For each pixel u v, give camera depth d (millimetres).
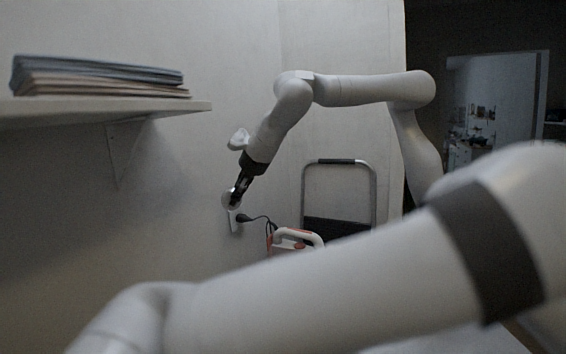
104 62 245
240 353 107
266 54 929
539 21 1640
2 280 253
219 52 670
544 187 94
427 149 508
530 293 85
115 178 409
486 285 89
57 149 321
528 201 94
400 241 108
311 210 1166
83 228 358
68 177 337
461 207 104
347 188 1052
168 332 118
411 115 553
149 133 477
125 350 123
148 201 479
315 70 997
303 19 968
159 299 160
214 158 671
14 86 219
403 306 97
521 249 88
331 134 1030
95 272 373
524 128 2086
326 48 953
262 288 122
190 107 349
